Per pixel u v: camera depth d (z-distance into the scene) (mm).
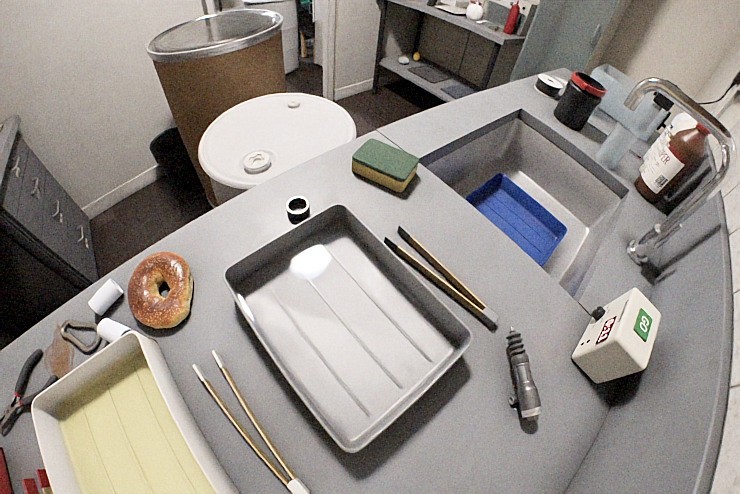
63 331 259
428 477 245
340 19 1698
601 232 568
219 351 296
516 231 675
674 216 355
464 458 258
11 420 184
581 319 363
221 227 389
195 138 1073
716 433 132
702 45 816
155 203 1487
